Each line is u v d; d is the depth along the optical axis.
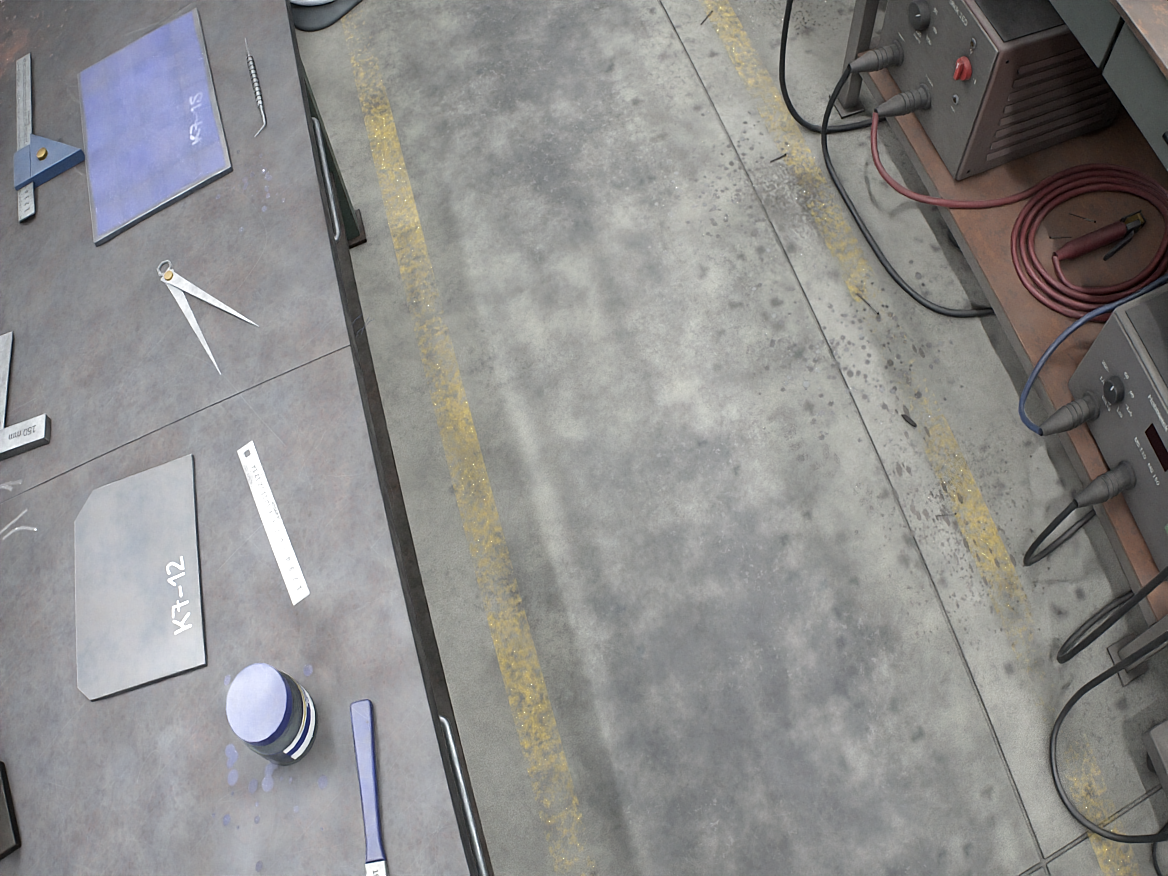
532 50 2.297
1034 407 1.808
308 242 1.028
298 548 0.884
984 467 1.768
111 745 0.820
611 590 1.736
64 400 0.976
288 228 1.039
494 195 2.121
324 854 0.770
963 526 1.725
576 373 1.921
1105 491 1.476
